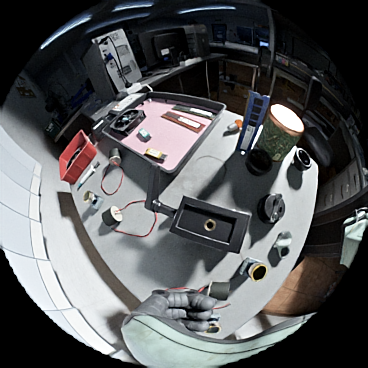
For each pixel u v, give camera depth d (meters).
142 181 0.238
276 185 0.180
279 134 0.145
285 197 0.165
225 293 0.098
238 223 0.109
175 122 0.286
